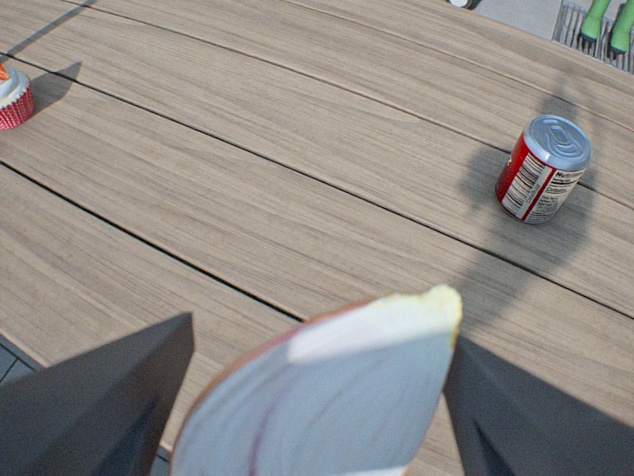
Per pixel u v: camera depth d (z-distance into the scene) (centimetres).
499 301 41.7
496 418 7.0
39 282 39.5
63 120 50.7
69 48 58.4
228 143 50.9
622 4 239.0
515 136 53.8
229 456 7.8
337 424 8.3
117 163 47.6
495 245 45.0
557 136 41.0
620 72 64.1
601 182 50.9
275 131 51.4
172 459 7.5
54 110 51.6
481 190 48.7
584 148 40.6
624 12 200.9
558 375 38.0
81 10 63.8
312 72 57.5
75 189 45.4
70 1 65.7
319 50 60.1
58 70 55.7
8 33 60.5
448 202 47.5
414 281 42.3
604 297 42.5
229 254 42.5
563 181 40.8
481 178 49.7
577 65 63.7
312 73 57.4
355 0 68.0
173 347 8.3
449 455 34.1
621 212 48.6
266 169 48.3
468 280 42.7
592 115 57.5
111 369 6.4
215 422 7.6
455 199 47.8
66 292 39.2
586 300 42.2
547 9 222.1
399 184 48.4
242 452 7.9
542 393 6.8
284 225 44.6
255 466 8.0
